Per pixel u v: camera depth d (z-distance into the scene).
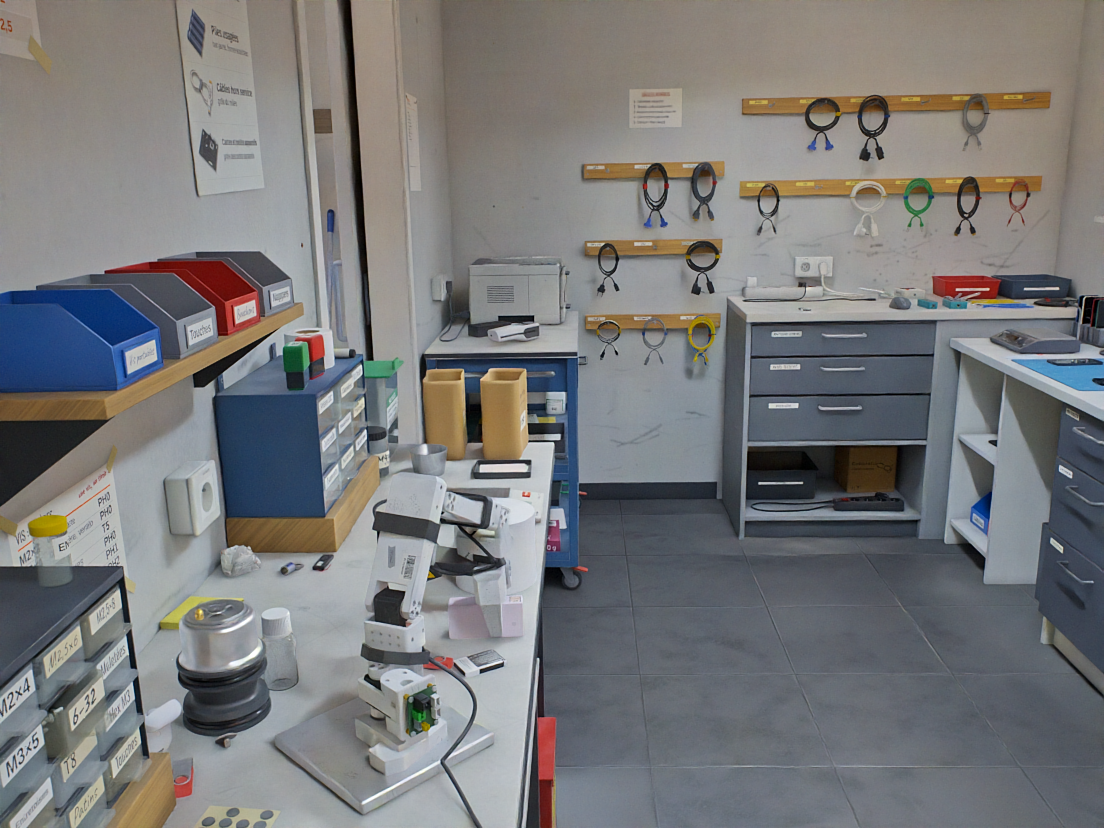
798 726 2.563
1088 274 3.761
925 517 3.795
